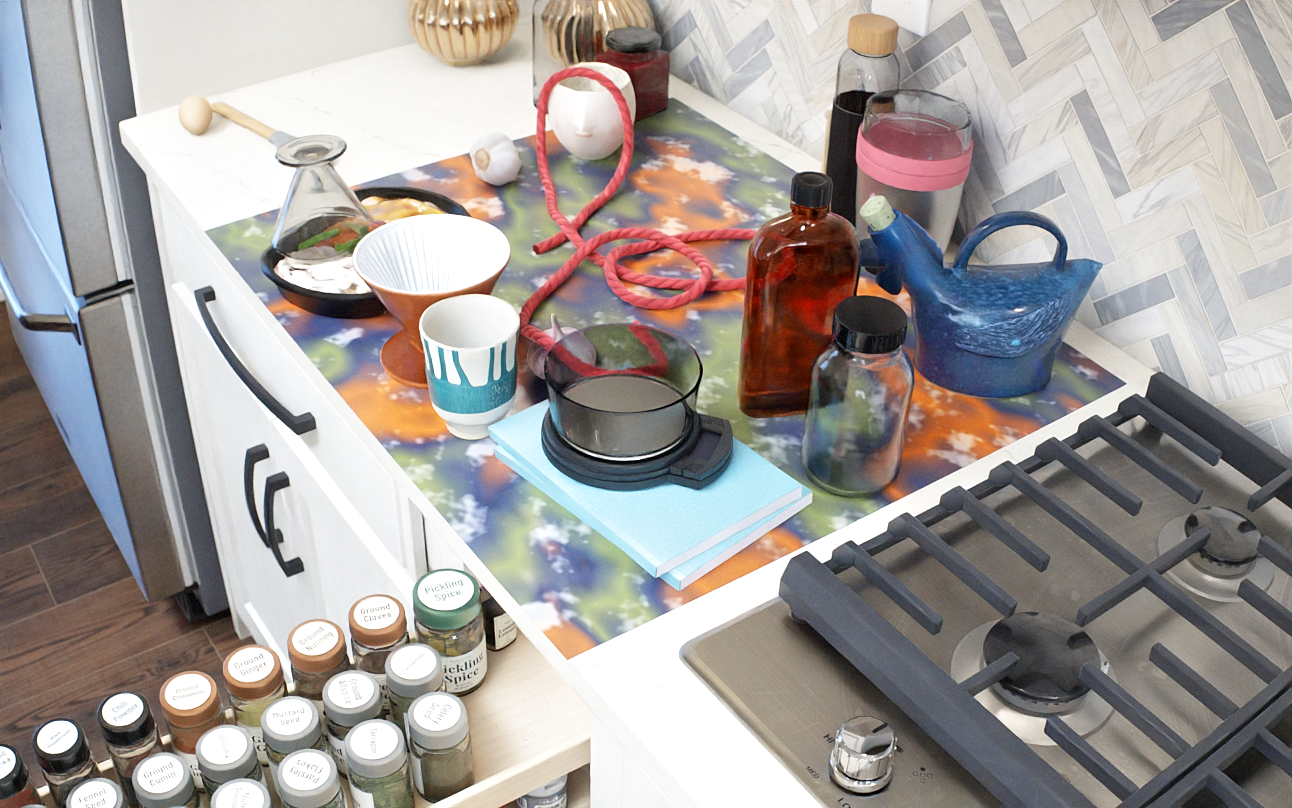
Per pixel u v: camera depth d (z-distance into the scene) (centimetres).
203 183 151.5
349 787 109.2
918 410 120.5
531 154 157.5
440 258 124.4
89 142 168.9
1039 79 126.2
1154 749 89.4
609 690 94.5
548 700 117.4
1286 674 88.7
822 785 87.3
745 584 103.1
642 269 137.9
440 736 103.0
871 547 101.8
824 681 94.4
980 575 96.5
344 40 178.4
